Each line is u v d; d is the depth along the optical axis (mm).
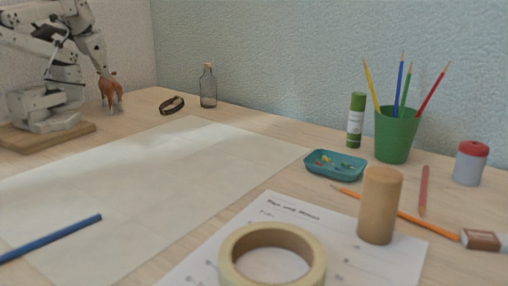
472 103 591
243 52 830
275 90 810
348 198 487
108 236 401
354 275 355
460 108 604
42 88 640
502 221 445
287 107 805
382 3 625
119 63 928
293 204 469
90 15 683
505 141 580
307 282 311
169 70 995
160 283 340
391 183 365
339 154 578
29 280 340
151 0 953
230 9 815
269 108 835
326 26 696
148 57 996
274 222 390
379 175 377
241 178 530
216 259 371
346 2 660
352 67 690
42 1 634
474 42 564
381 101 678
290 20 736
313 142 663
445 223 439
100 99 883
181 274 351
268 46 786
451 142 628
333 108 740
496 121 579
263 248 389
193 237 404
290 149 629
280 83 796
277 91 807
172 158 586
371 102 689
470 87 586
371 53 662
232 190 498
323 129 726
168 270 356
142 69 990
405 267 366
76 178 519
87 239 396
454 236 407
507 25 534
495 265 373
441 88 611
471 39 565
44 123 630
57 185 500
